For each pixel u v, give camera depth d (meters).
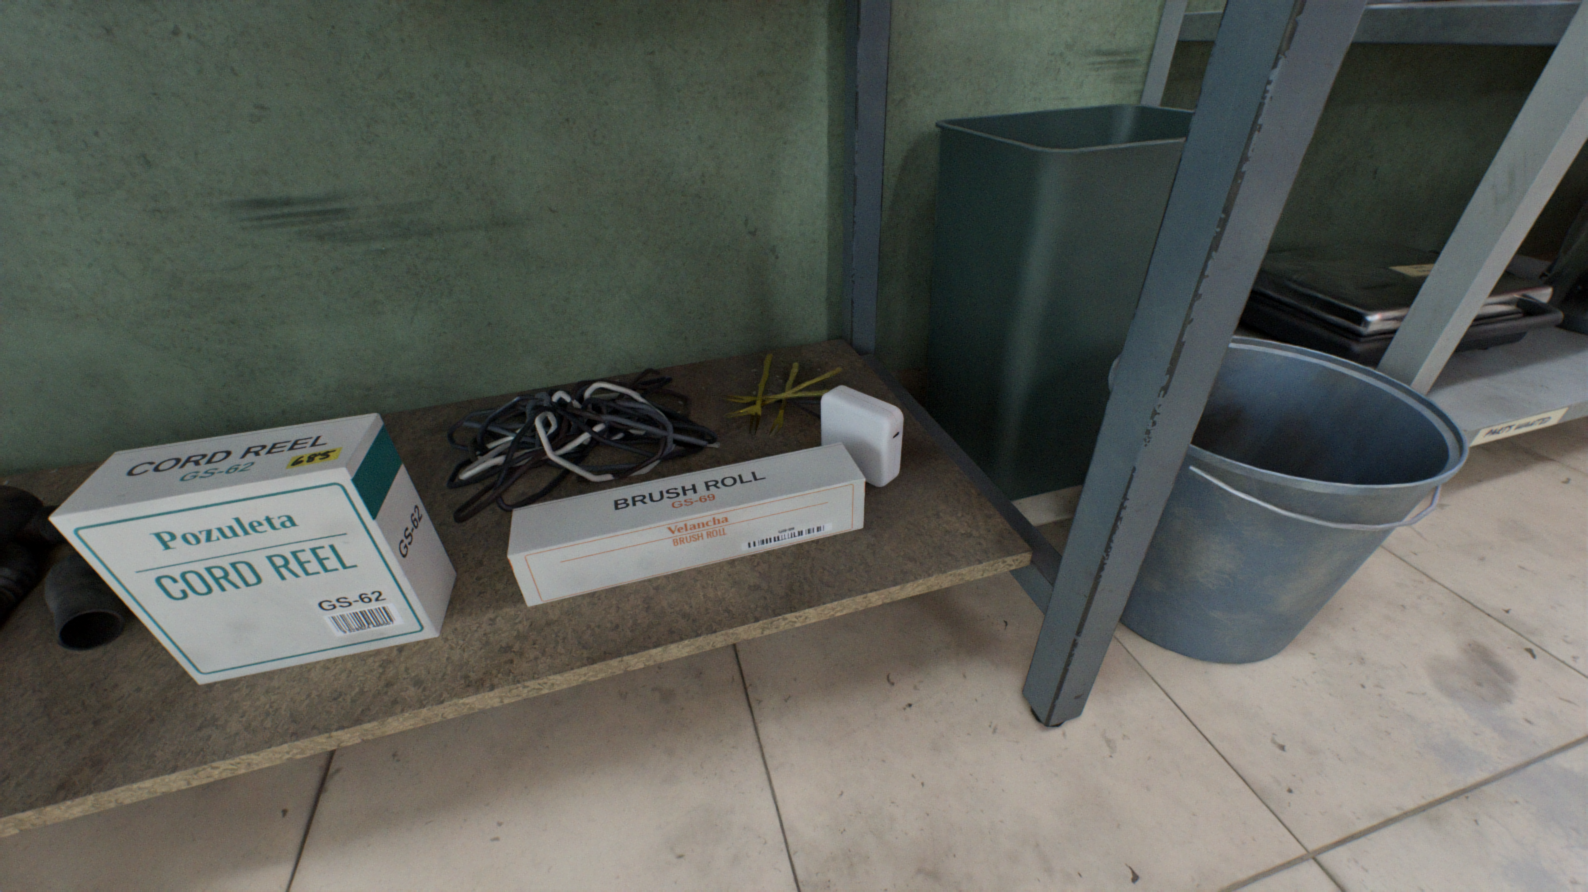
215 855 0.528
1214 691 0.616
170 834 0.544
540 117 0.694
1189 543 0.570
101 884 0.514
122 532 0.386
